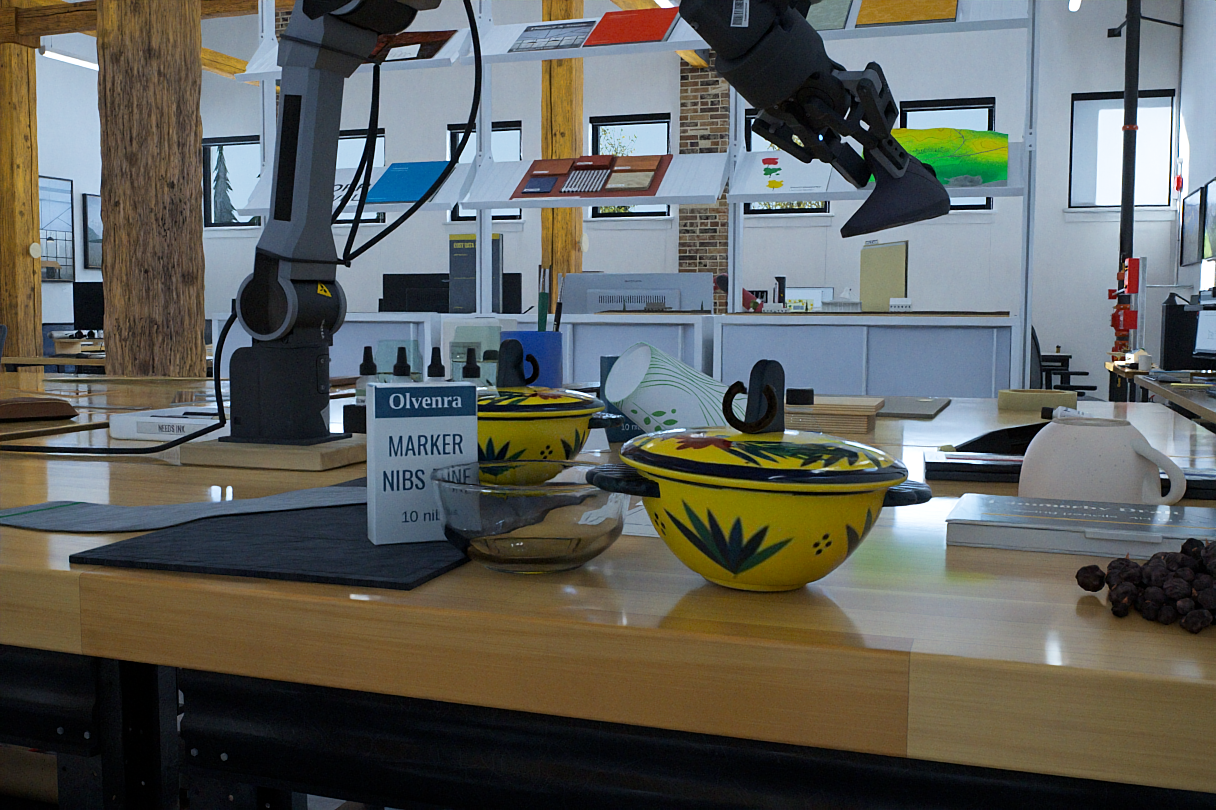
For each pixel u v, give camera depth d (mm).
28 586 609
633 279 4293
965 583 586
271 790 1576
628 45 3433
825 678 476
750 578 550
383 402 647
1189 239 9839
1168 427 1414
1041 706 449
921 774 1136
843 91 902
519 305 4452
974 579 595
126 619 589
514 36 3719
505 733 1279
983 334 3066
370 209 3755
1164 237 10818
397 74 13241
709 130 12036
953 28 3146
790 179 3390
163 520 737
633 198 3463
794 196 3314
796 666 479
